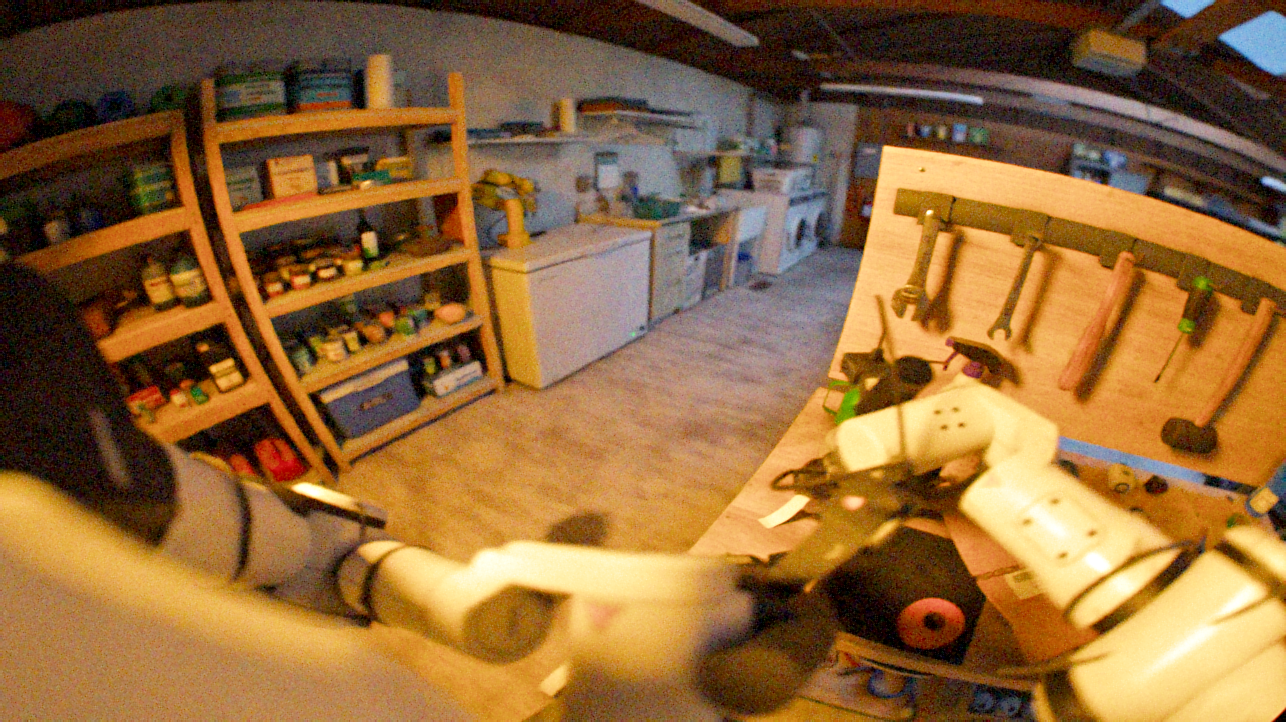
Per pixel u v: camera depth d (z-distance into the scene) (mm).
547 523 1414
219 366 1100
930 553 432
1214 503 342
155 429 908
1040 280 513
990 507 194
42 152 428
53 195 667
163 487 94
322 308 1718
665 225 2553
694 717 106
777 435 1893
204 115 781
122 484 73
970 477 266
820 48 3034
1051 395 565
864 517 199
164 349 1186
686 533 1375
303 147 1375
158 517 83
